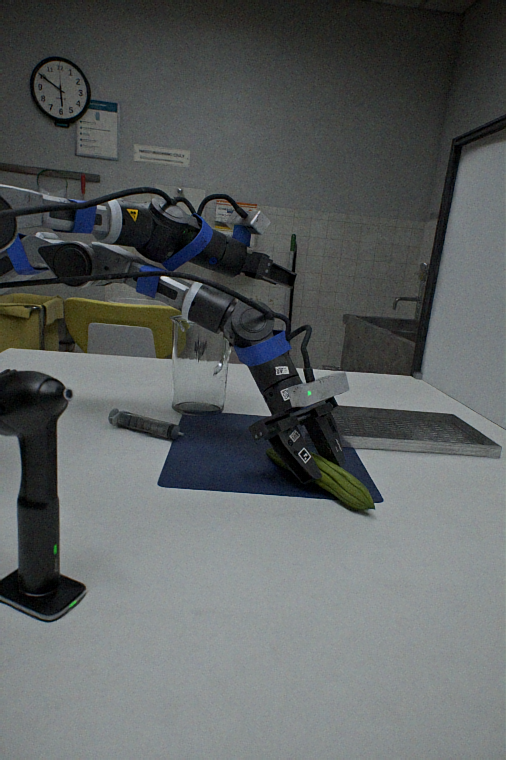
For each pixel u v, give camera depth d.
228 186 2.937
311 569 0.478
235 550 0.496
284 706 0.332
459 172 1.229
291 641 0.387
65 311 2.038
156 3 2.678
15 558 0.455
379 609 0.432
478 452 0.815
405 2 2.739
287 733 0.314
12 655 0.353
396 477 0.705
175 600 0.419
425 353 1.340
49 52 2.688
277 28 2.760
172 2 2.684
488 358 1.048
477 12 2.688
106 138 2.810
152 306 1.957
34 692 0.326
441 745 0.317
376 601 0.442
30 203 0.533
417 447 0.805
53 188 2.852
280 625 0.402
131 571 0.451
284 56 2.797
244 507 0.581
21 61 2.686
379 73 2.865
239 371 1.249
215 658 0.364
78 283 0.666
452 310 1.212
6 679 0.334
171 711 0.321
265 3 2.726
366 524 0.570
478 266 1.111
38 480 0.373
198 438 0.776
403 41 2.837
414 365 1.358
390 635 0.403
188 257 0.710
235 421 0.870
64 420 0.805
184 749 0.298
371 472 0.713
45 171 2.820
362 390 1.174
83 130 2.790
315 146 2.929
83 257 0.655
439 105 2.939
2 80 2.700
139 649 0.366
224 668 0.357
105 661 0.354
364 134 2.938
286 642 0.385
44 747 0.293
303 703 0.335
